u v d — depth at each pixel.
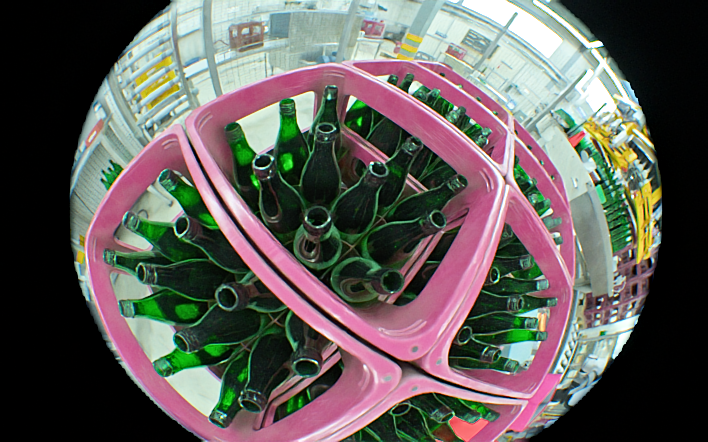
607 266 0.378
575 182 0.577
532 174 0.386
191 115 0.133
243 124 1.321
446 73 0.557
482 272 0.145
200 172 0.115
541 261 0.243
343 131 0.407
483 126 0.413
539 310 0.560
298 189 0.389
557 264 0.211
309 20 0.994
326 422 0.056
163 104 0.392
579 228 0.578
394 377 0.088
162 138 0.112
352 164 0.513
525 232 0.245
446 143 0.257
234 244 0.103
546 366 0.106
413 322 0.137
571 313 0.881
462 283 0.135
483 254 0.154
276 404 0.129
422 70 0.400
